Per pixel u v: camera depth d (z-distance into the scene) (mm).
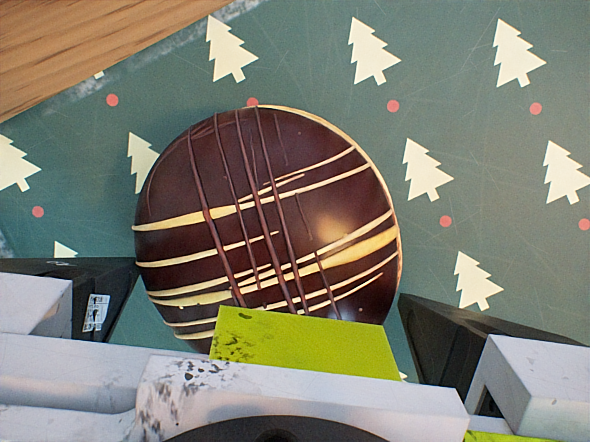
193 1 173
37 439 66
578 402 94
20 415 69
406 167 180
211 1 173
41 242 187
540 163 179
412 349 157
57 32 176
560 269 185
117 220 185
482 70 175
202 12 174
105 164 182
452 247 184
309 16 173
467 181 180
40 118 180
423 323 151
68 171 182
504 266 185
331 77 176
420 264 185
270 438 58
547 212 181
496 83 175
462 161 179
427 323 148
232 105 178
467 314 148
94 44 176
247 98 177
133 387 76
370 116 178
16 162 182
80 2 174
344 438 64
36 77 178
